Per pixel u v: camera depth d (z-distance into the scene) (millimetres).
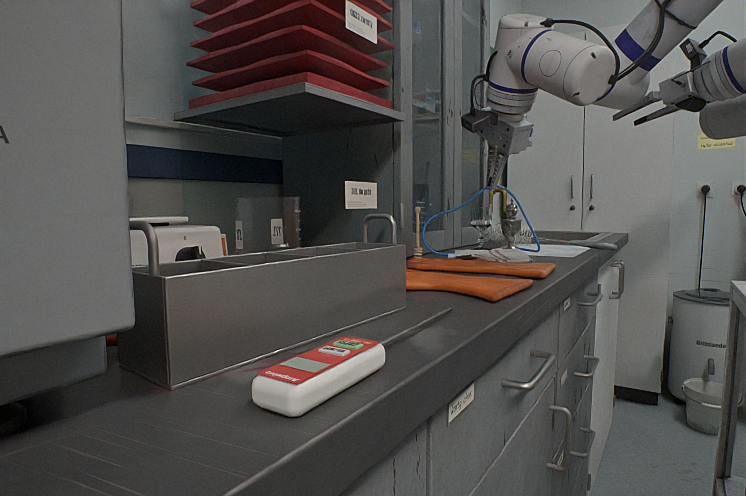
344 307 399
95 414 236
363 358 280
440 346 354
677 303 2207
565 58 720
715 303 2039
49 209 184
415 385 295
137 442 208
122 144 209
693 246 2407
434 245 1071
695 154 2369
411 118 954
